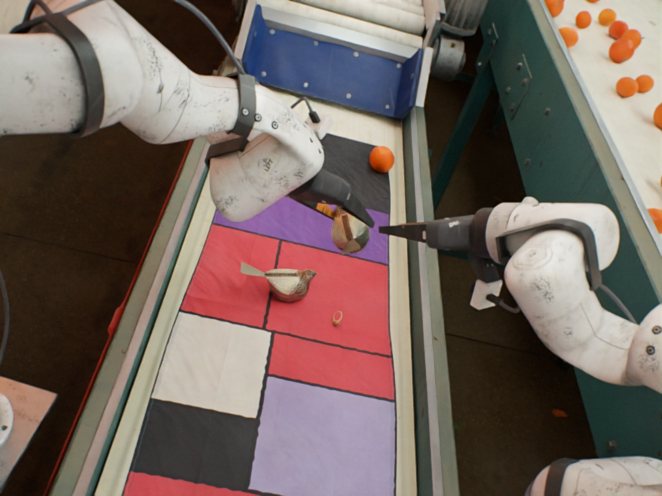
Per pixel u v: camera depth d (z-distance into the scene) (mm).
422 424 1079
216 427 1015
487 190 3573
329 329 1219
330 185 919
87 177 2857
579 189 1260
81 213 2687
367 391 1136
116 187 2855
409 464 1051
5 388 965
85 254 2530
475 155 3820
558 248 696
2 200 2632
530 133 1569
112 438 969
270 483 969
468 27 1931
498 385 2556
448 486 968
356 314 1265
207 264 1265
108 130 3139
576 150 1311
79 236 2591
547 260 685
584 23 1887
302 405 1083
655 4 2307
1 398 941
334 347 1191
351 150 1687
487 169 3737
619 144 1409
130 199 2821
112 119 563
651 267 997
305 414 1071
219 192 772
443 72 1974
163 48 641
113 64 534
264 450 1006
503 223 791
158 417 1003
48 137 2991
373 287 1332
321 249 1378
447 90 4360
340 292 1298
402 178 1652
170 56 646
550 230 725
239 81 691
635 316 991
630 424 944
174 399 1033
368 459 1039
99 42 526
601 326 730
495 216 804
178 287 1206
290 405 1077
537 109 1560
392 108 1822
